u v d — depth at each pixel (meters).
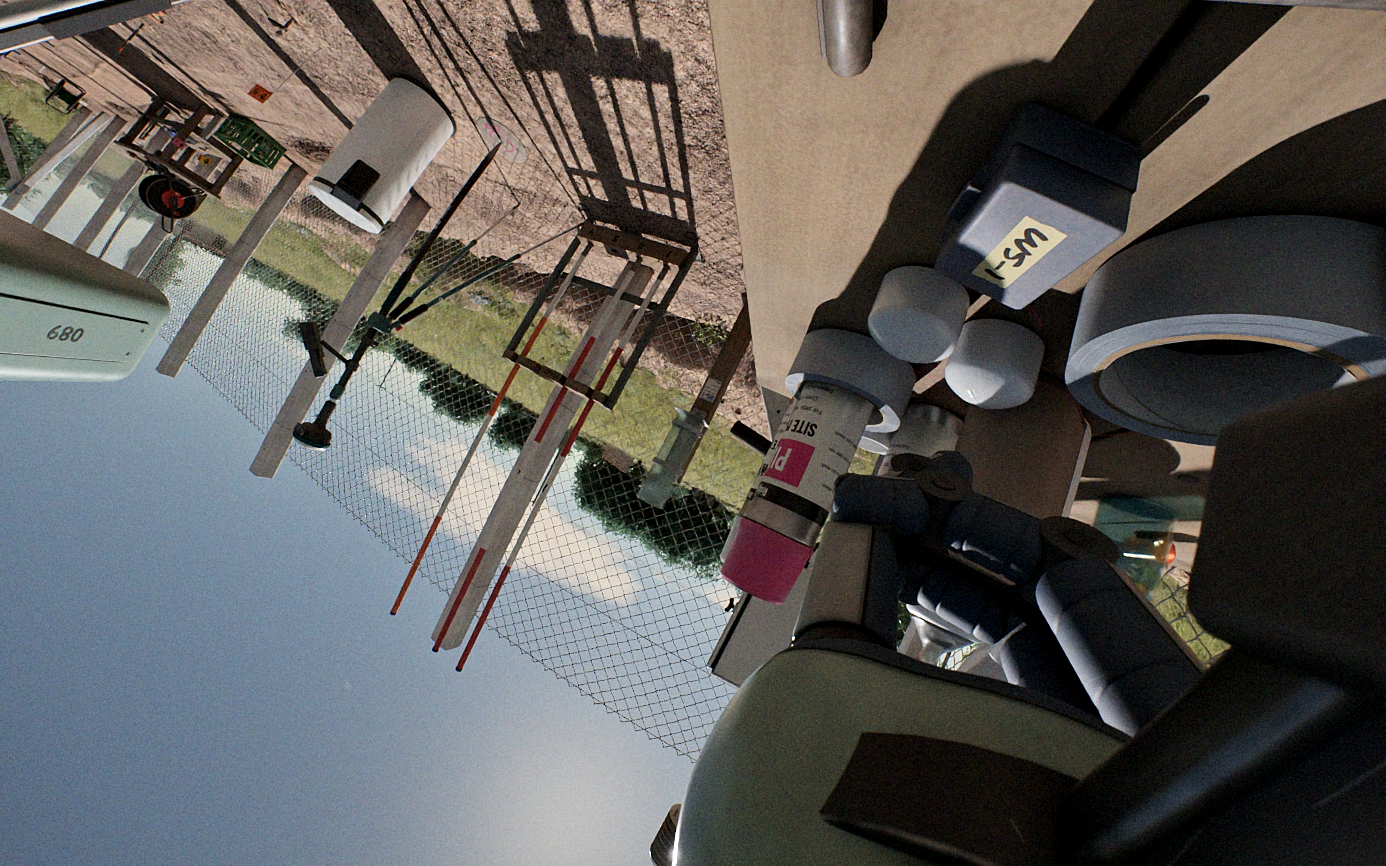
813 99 0.171
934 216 0.198
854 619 0.081
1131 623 0.064
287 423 2.437
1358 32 0.075
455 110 1.579
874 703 0.054
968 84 0.134
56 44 2.983
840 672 0.060
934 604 0.111
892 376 0.336
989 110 0.138
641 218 1.821
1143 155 0.123
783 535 0.333
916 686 0.055
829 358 0.346
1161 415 0.179
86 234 4.019
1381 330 0.094
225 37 1.707
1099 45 0.104
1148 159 0.123
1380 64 0.077
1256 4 0.080
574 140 1.478
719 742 0.060
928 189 0.186
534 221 2.321
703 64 0.966
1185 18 0.094
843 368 0.337
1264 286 0.110
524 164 1.779
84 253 0.246
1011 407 0.250
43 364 0.207
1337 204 0.103
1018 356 0.228
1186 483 0.283
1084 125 0.124
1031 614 0.094
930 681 0.056
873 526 0.109
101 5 0.489
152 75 2.659
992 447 0.263
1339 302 0.099
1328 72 0.083
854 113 0.168
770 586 0.328
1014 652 0.091
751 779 0.050
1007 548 0.092
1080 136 0.122
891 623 0.084
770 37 0.152
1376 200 0.097
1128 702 0.057
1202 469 0.258
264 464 2.377
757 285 0.354
